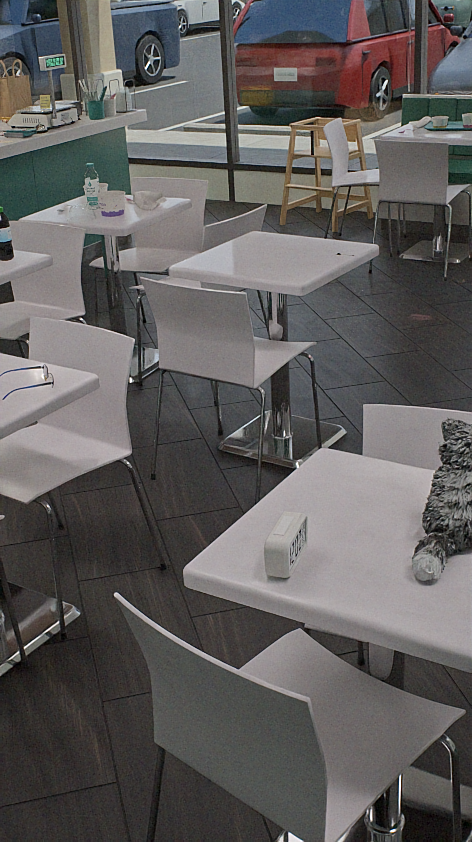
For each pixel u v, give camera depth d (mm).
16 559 3444
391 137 6114
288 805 1724
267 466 3967
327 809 1787
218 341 3555
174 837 2319
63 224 4527
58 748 2603
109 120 6613
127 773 2509
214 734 1793
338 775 1851
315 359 4975
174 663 1752
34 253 4071
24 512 3738
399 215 6464
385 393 4551
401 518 2037
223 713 1727
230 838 2308
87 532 3582
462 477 1915
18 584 3256
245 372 3553
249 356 3523
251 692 1605
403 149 5846
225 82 7890
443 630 1699
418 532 1985
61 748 2602
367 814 2287
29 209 6283
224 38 7755
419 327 5313
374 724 1956
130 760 2550
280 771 1703
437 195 5902
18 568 3392
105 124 6586
